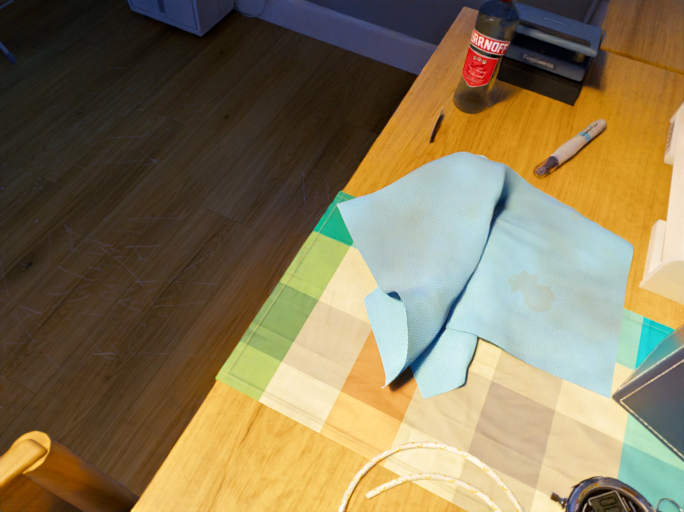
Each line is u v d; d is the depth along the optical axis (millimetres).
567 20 627
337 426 381
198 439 371
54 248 1314
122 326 1208
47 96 1619
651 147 576
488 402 399
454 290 426
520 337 430
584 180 541
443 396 399
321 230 480
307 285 446
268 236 1380
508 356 422
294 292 442
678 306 462
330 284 448
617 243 483
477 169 489
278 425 380
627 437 392
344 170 1532
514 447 382
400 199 492
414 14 1663
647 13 730
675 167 538
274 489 356
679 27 715
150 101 1640
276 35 1879
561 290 460
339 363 409
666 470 380
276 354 409
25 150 1490
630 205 526
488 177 481
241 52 1810
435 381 404
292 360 407
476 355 420
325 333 422
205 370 1163
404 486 363
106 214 1384
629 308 457
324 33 1850
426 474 363
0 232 1330
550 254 476
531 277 464
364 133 1626
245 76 1740
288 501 352
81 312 1221
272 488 356
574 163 554
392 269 451
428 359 413
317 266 458
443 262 440
